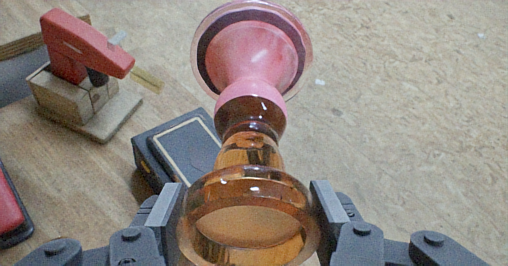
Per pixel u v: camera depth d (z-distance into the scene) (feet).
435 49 7.074
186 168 1.393
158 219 0.383
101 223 1.446
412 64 6.667
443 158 5.466
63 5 1.747
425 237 0.334
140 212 0.426
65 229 1.409
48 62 1.615
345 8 7.343
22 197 1.451
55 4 1.741
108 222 1.454
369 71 6.332
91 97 1.602
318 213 0.435
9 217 1.262
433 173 5.264
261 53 0.629
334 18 7.071
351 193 4.818
